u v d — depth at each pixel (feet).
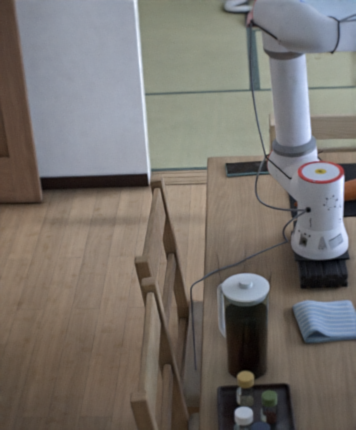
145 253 8.001
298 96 7.992
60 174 14.937
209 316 7.830
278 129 8.216
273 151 8.370
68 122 14.494
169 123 16.821
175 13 21.853
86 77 14.124
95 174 14.913
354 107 16.960
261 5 7.742
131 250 13.400
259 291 6.792
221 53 19.540
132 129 14.511
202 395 7.008
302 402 6.874
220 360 7.341
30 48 13.930
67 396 10.841
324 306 7.762
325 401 6.866
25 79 13.763
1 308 12.386
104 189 14.948
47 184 15.001
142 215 14.200
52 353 11.529
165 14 21.835
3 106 13.906
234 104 17.349
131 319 12.028
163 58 19.488
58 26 13.749
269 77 18.328
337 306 7.795
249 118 16.807
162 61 19.350
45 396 10.861
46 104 14.361
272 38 7.714
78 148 14.703
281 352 7.377
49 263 13.237
